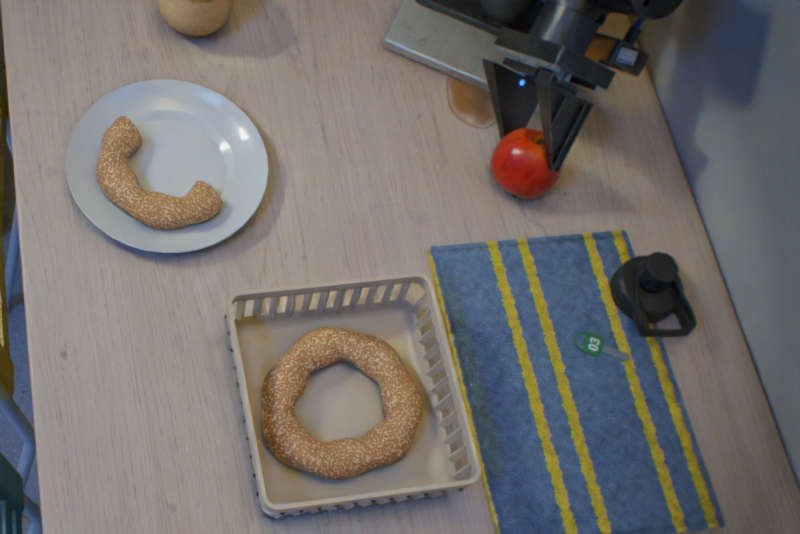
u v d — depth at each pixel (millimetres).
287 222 1049
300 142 1088
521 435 977
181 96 1080
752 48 1000
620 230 1075
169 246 1008
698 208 1106
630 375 1011
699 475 977
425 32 1141
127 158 1035
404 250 1048
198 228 1024
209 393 970
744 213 1034
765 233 1006
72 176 1028
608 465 973
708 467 985
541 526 944
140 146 1056
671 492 968
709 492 971
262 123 1093
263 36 1138
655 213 1092
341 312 1003
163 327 993
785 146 967
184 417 959
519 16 1128
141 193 1009
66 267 1008
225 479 940
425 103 1121
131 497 926
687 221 1092
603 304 1039
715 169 1072
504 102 1064
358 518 936
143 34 1125
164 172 1054
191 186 1050
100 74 1099
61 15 1125
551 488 959
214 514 926
